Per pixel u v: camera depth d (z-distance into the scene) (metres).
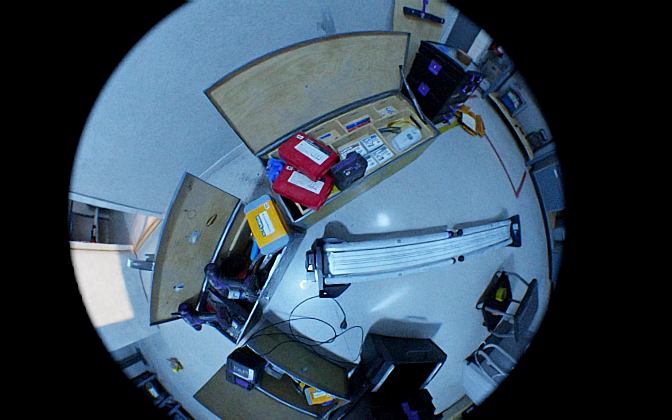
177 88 0.303
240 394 0.335
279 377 0.498
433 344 0.492
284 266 0.649
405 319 0.649
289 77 0.340
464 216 0.699
